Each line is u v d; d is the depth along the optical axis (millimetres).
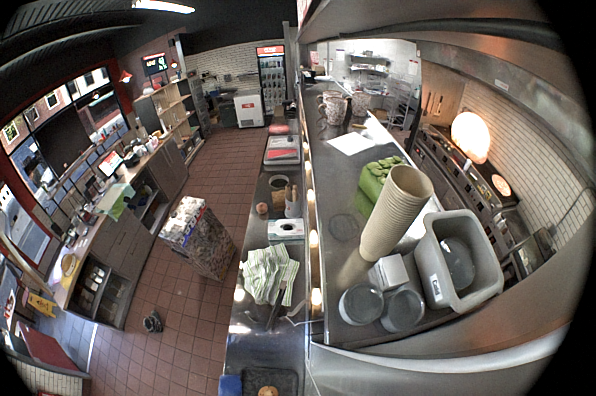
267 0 2533
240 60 3630
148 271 1767
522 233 634
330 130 644
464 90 1552
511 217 808
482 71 651
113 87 3382
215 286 1680
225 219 2340
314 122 703
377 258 263
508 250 643
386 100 4019
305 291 818
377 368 58
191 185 2917
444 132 1940
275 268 912
